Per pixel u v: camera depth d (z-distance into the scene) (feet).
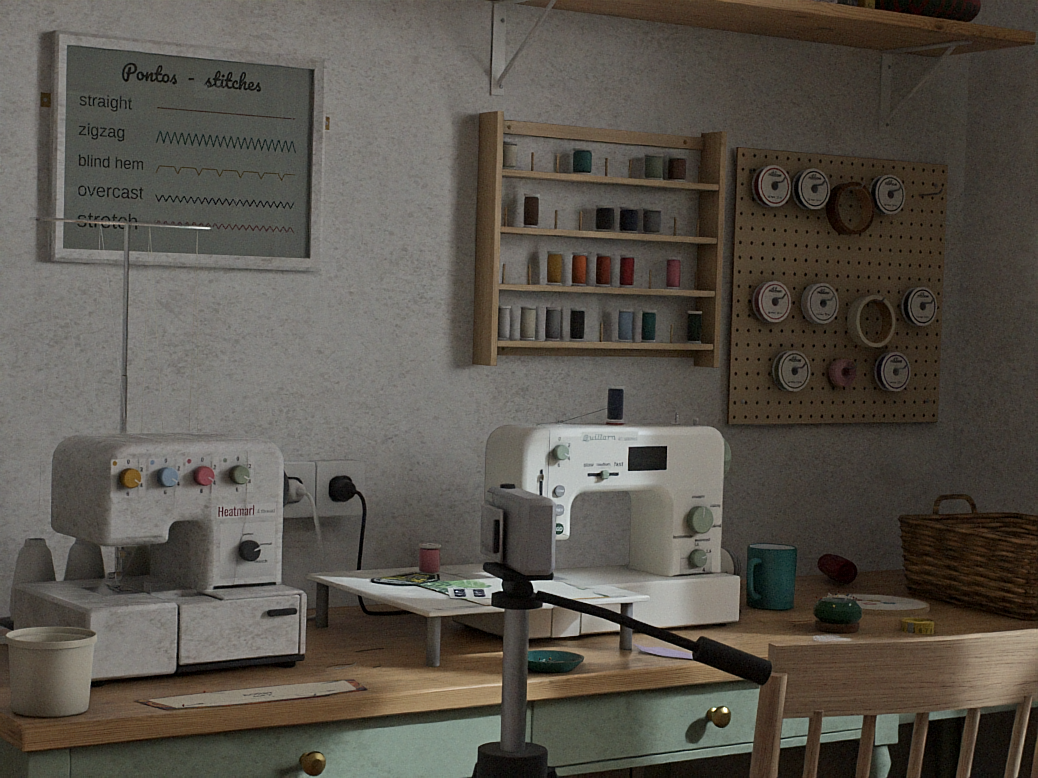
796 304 11.202
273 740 7.396
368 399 9.803
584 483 9.025
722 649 5.224
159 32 9.100
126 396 8.329
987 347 11.779
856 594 10.400
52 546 8.959
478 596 8.437
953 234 11.922
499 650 8.567
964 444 11.942
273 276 9.483
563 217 10.375
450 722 7.817
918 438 11.859
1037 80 11.441
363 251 9.741
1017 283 11.574
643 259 10.673
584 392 10.511
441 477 10.058
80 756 6.986
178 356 9.240
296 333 9.567
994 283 11.731
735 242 10.937
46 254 8.868
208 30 9.231
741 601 10.204
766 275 11.071
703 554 9.376
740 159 10.923
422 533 10.015
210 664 7.798
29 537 8.898
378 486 9.861
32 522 8.902
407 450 9.940
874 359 11.550
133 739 7.014
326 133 9.594
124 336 8.312
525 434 8.879
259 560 8.125
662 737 8.399
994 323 11.731
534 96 10.234
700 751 8.516
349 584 8.748
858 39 11.068
